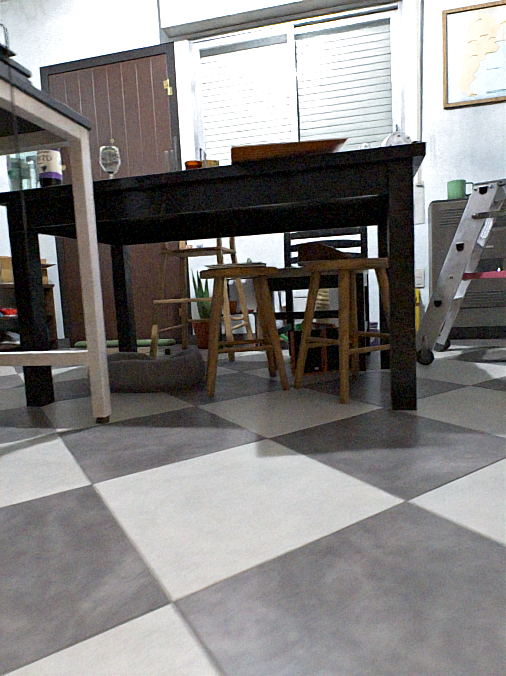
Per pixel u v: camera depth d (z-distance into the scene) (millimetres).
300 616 519
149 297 3329
